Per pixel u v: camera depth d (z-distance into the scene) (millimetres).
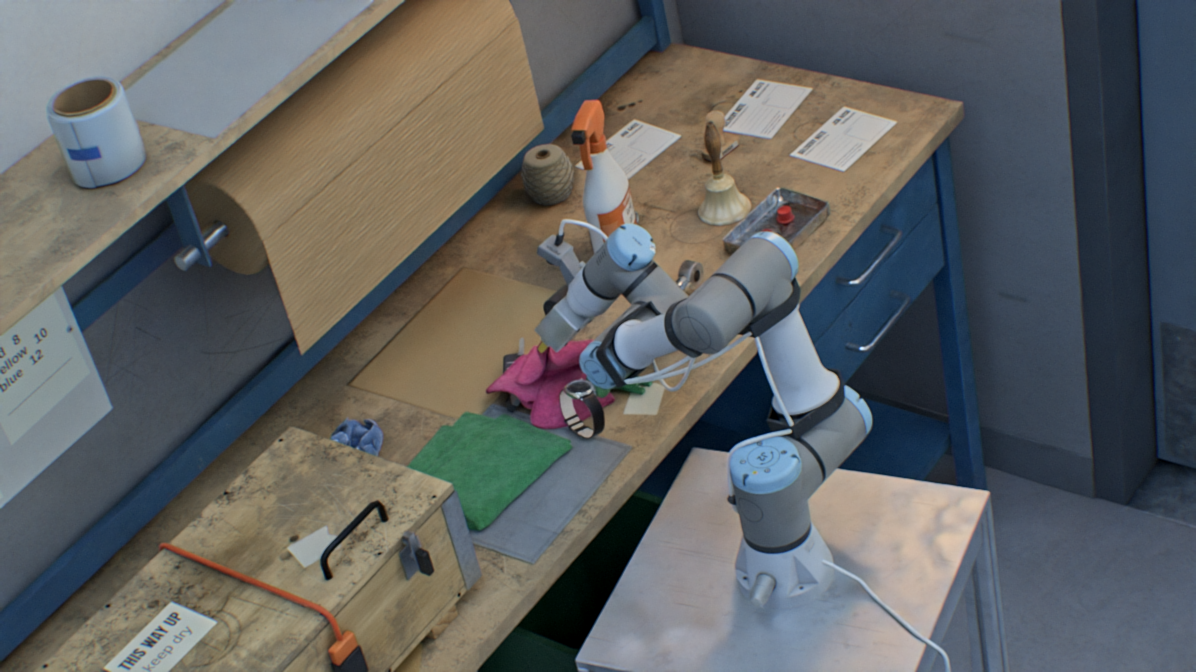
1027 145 3710
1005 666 3214
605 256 3004
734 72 3816
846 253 3489
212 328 3241
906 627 2860
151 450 3201
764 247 2825
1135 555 4003
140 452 3184
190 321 3201
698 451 3198
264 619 2731
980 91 3699
